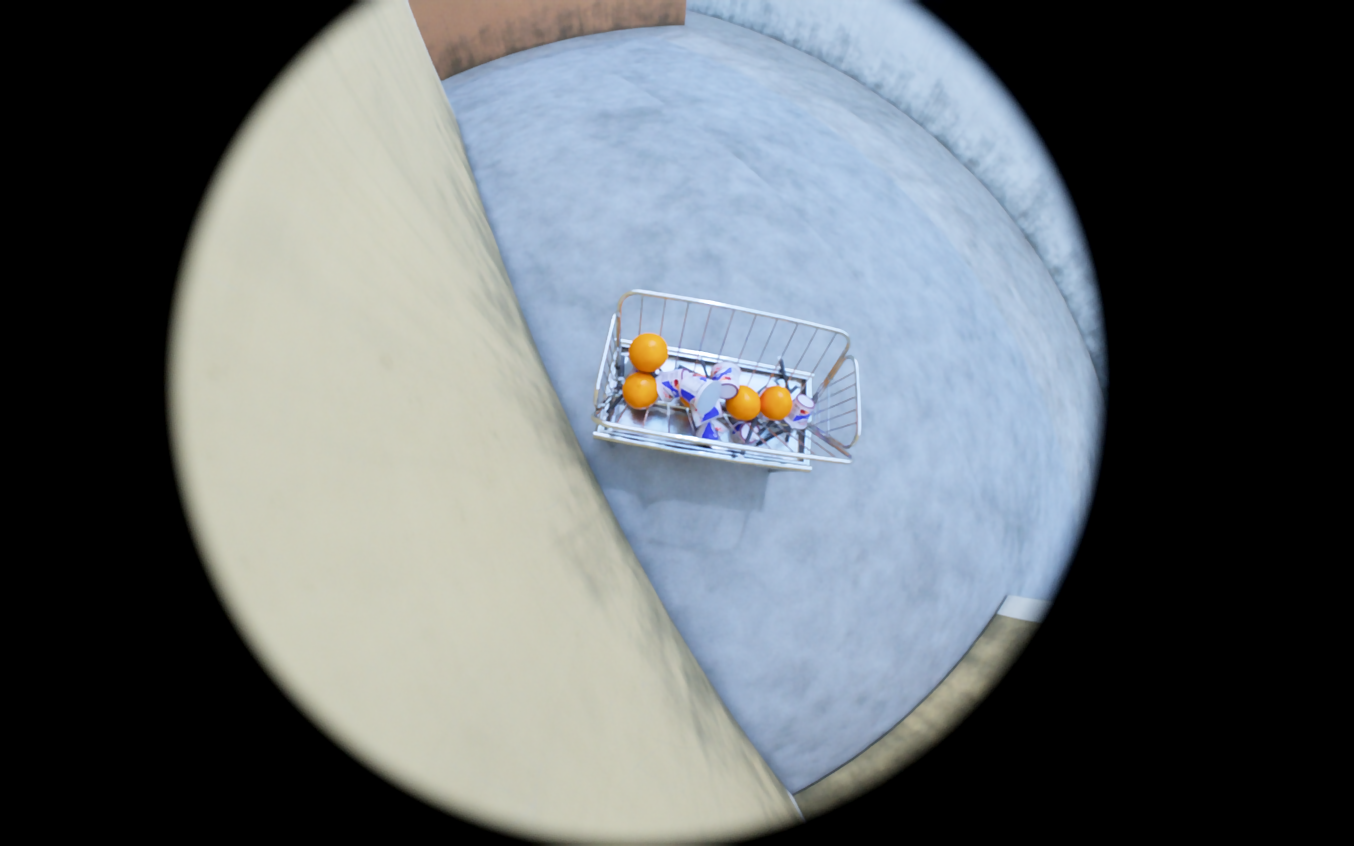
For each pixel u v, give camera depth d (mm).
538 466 385
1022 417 816
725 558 747
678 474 824
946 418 841
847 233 1111
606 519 643
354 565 78
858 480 796
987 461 774
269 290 77
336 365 115
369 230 183
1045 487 690
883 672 573
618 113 1433
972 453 791
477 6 1456
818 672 608
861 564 712
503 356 479
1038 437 775
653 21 2275
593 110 1457
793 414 618
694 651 662
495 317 545
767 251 1066
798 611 683
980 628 549
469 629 115
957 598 620
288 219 92
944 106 1341
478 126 1480
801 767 467
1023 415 818
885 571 696
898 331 956
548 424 577
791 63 1941
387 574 91
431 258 315
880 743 434
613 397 657
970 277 1063
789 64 1921
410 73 472
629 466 834
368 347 147
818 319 971
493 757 65
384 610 78
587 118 1422
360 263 161
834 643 637
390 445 136
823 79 1833
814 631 657
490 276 673
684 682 406
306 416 86
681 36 2146
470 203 813
